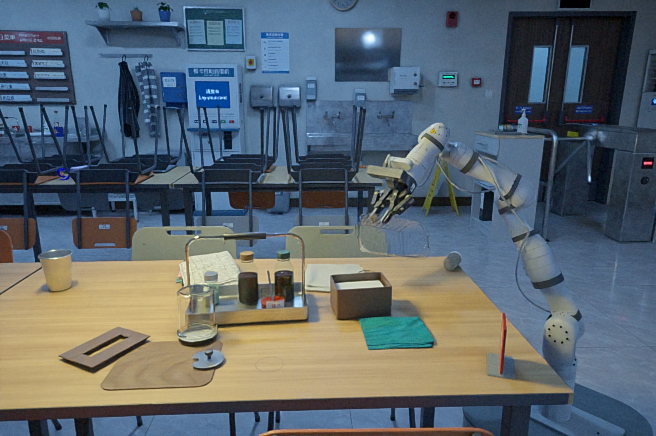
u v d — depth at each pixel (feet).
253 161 11.009
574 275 11.392
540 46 17.754
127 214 9.245
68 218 16.622
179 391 2.818
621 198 13.784
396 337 3.409
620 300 10.017
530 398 2.811
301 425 6.192
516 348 3.302
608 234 14.383
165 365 3.076
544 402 2.822
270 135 17.631
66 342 3.384
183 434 6.038
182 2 16.401
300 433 2.166
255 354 3.216
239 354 3.216
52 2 16.236
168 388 2.848
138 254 5.538
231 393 2.797
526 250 4.699
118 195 16.426
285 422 6.249
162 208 9.743
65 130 10.168
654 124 17.132
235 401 2.732
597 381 7.183
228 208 17.031
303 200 12.524
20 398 2.768
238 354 3.216
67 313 3.831
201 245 5.564
